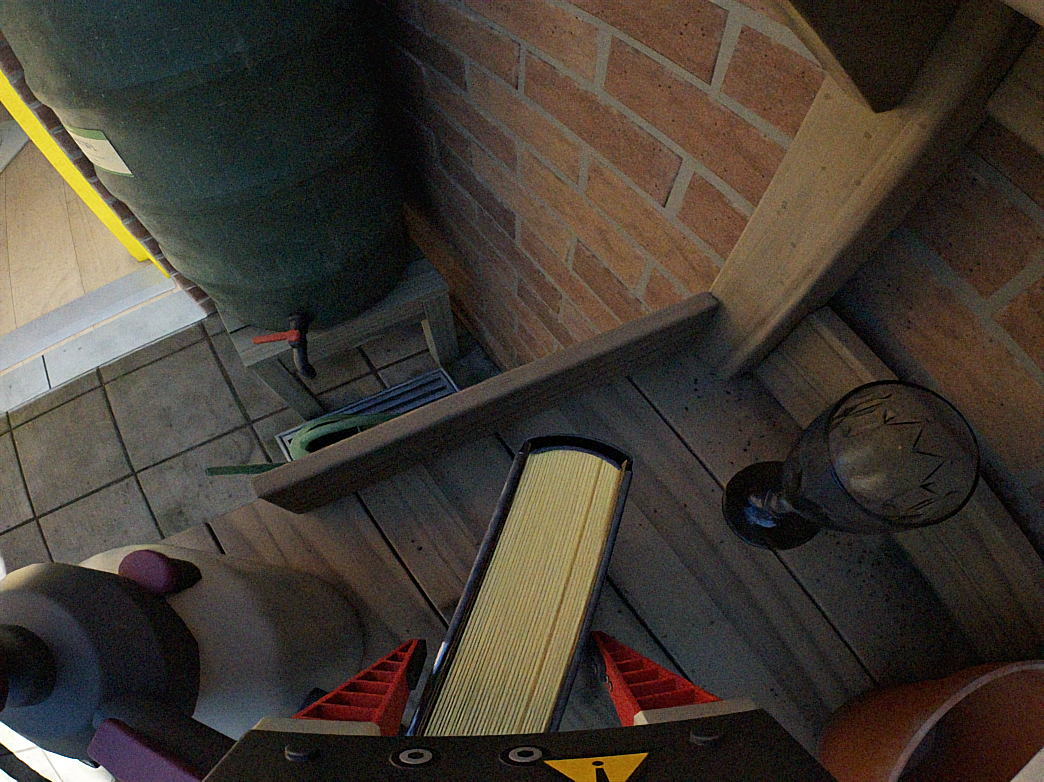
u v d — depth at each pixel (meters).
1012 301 0.248
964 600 0.336
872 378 0.330
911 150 0.194
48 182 1.751
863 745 0.249
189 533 0.384
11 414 1.348
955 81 0.156
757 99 0.317
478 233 0.950
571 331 0.847
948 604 0.354
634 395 0.432
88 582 0.167
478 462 0.409
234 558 0.275
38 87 0.461
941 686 0.233
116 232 1.402
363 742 0.095
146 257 1.543
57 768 0.938
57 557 1.186
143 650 0.157
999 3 0.119
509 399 0.362
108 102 0.470
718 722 0.096
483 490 0.401
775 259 0.310
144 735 0.134
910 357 0.339
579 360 0.362
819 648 0.349
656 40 0.349
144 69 0.444
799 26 0.132
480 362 1.417
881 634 0.350
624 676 0.146
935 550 0.346
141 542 1.213
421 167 0.990
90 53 0.410
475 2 0.497
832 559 0.376
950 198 0.248
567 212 0.638
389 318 1.103
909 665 0.338
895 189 0.217
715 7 0.288
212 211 0.672
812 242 0.277
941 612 0.355
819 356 0.363
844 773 0.252
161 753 0.119
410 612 0.364
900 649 0.344
